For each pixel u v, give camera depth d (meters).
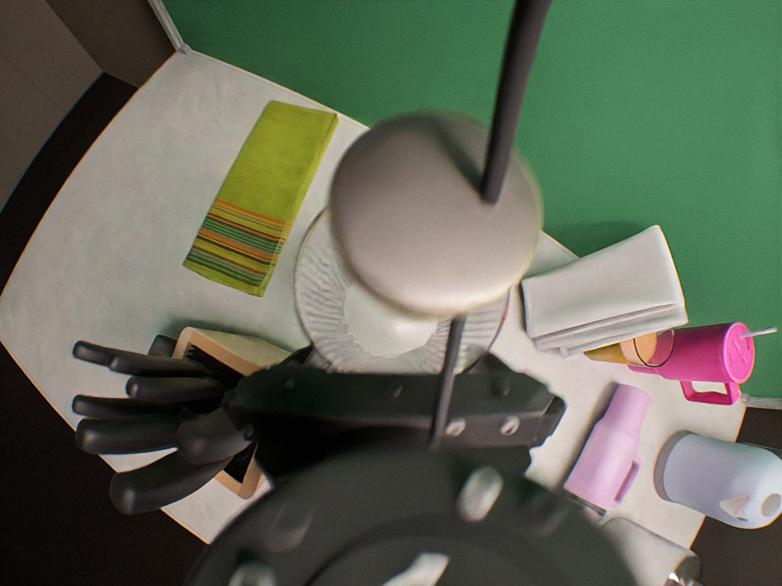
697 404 0.535
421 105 0.458
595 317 0.416
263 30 0.454
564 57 0.271
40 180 1.271
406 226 0.061
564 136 0.362
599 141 0.335
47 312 0.487
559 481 0.497
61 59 1.117
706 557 0.598
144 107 0.570
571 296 0.456
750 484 0.310
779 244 0.253
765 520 0.278
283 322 0.517
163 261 0.520
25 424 1.068
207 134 0.565
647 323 0.360
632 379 0.535
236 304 0.516
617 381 0.533
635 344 0.428
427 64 0.380
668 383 0.539
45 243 0.508
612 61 0.242
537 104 0.344
